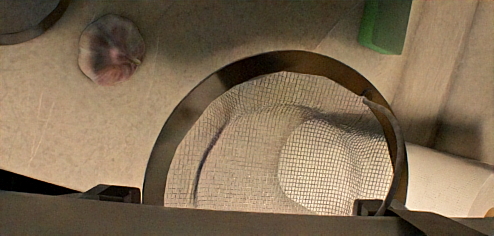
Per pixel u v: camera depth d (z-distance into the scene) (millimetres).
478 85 469
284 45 418
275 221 69
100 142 328
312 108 147
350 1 462
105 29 277
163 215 69
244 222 68
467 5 492
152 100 348
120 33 281
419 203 292
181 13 346
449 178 285
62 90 301
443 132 490
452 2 513
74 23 296
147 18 329
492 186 275
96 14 304
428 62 518
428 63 517
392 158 153
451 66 486
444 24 514
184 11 347
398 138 111
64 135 309
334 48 462
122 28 284
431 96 498
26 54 280
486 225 67
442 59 501
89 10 300
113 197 111
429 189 291
